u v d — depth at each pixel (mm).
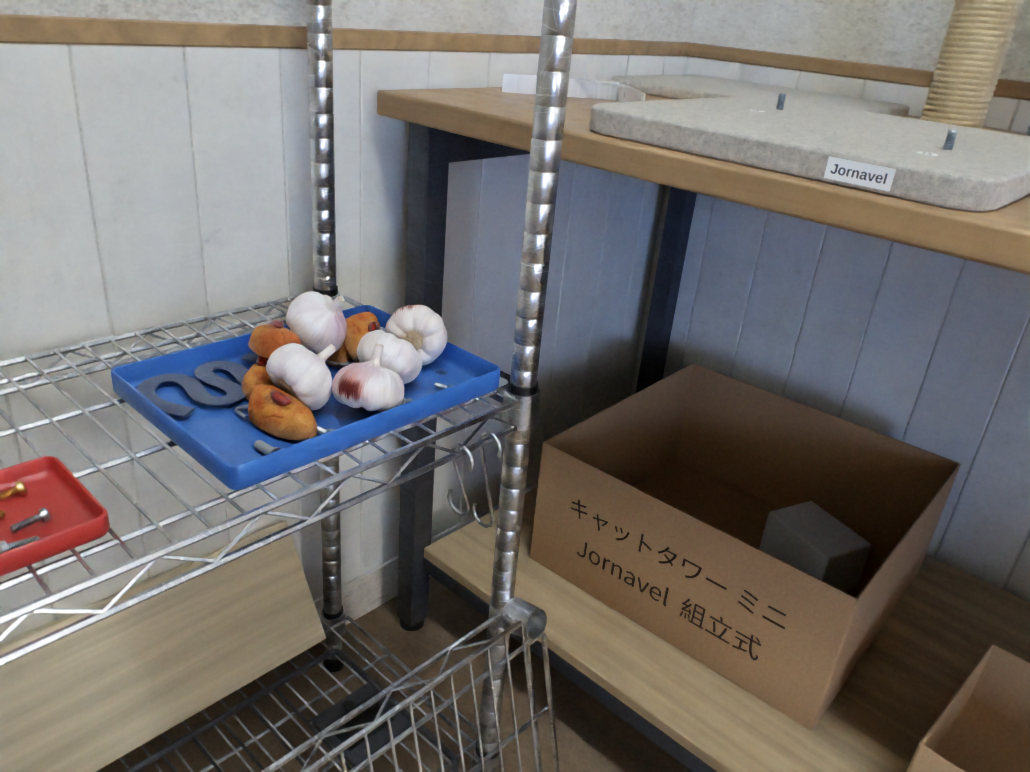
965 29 904
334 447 605
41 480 545
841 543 1140
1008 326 1152
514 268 1244
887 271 1246
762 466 1354
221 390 683
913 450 1178
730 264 1429
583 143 735
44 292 752
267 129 858
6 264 720
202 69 785
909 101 1161
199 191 828
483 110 826
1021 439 1180
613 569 1077
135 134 761
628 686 978
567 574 1141
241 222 875
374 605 1286
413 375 695
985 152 663
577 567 1123
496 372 719
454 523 1373
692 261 1481
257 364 679
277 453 567
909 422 1287
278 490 1054
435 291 1013
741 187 641
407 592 1220
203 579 980
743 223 1390
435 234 978
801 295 1353
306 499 1097
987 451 1217
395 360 676
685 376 1379
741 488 1394
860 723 955
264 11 811
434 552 1180
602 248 1402
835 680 934
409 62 961
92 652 888
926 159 599
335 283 915
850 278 1289
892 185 576
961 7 904
